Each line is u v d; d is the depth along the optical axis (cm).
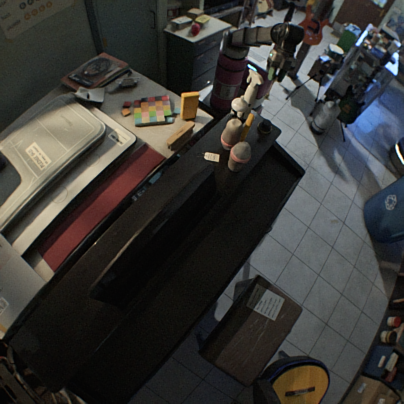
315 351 148.0
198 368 138.6
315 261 175.2
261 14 317.3
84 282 68.0
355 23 326.6
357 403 116.8
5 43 68.5
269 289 115.7
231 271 89.4
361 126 246.3
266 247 175.7
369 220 186.7
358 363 144.6
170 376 134.6
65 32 91.8
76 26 94.2
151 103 93.6
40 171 69.6
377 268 178.0
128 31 125.6
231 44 128.2
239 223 95.6
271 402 64.2
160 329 77.7
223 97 171.0
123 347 72.9
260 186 102.7
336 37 352.3
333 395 133.7
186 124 86.7
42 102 92.1
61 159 72.1
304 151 215.8
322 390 89.0
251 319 109.2
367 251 183.3
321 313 159.7
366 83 173.1
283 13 359.1
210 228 92.2
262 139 96.1
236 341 104.5
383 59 147.0
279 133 98.7
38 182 68.1
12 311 58.3
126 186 79.9
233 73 147.8
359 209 198.8
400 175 226.0
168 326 78.6
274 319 110.0
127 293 68.5
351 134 236.8
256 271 168.0
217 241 91.4
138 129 90.0
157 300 80.4
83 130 77.3
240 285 151.9
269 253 174.1
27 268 62.7
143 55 154.5
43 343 58.5
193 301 83.1
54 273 66.5
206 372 137.9
